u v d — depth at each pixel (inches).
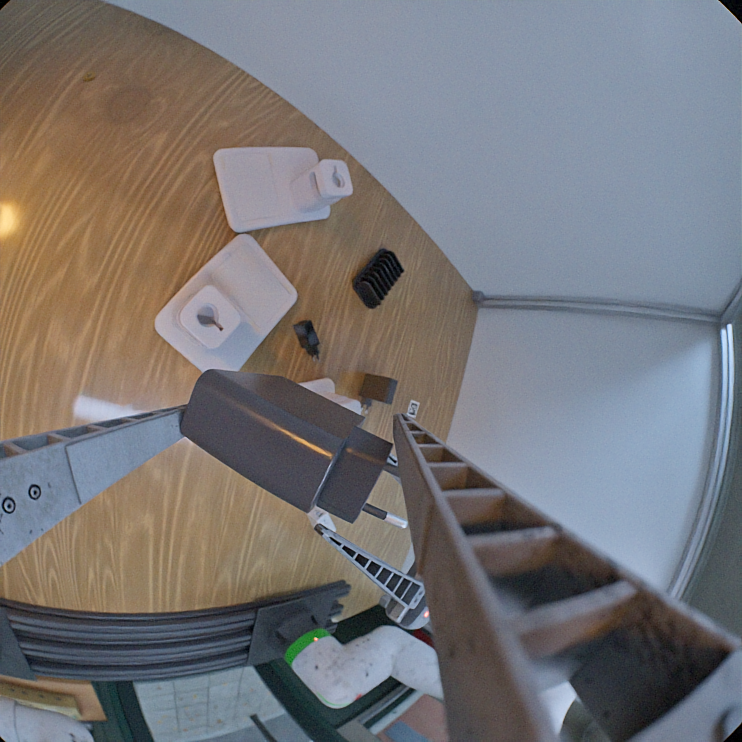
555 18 4.77
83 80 5.52
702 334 18.63
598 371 28.12
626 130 8.99
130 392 13.05
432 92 13.07
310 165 17.95
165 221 12.85
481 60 9.50
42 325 8.81
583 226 19.46
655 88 5.00
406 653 18.79
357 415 6.06
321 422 3.92
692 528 14.71
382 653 18.53
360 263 24.10
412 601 6.67
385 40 9.75
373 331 26.41
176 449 15.34
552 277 29.25
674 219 12.35
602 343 28.38
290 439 3.36
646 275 20.13
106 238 10.63
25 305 7.85
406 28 8.61
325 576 26.35
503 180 18.92
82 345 10.72
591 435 26.98
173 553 15.11
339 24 8.88
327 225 21.05
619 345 26.73
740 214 6.71
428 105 14.27
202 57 10.22
